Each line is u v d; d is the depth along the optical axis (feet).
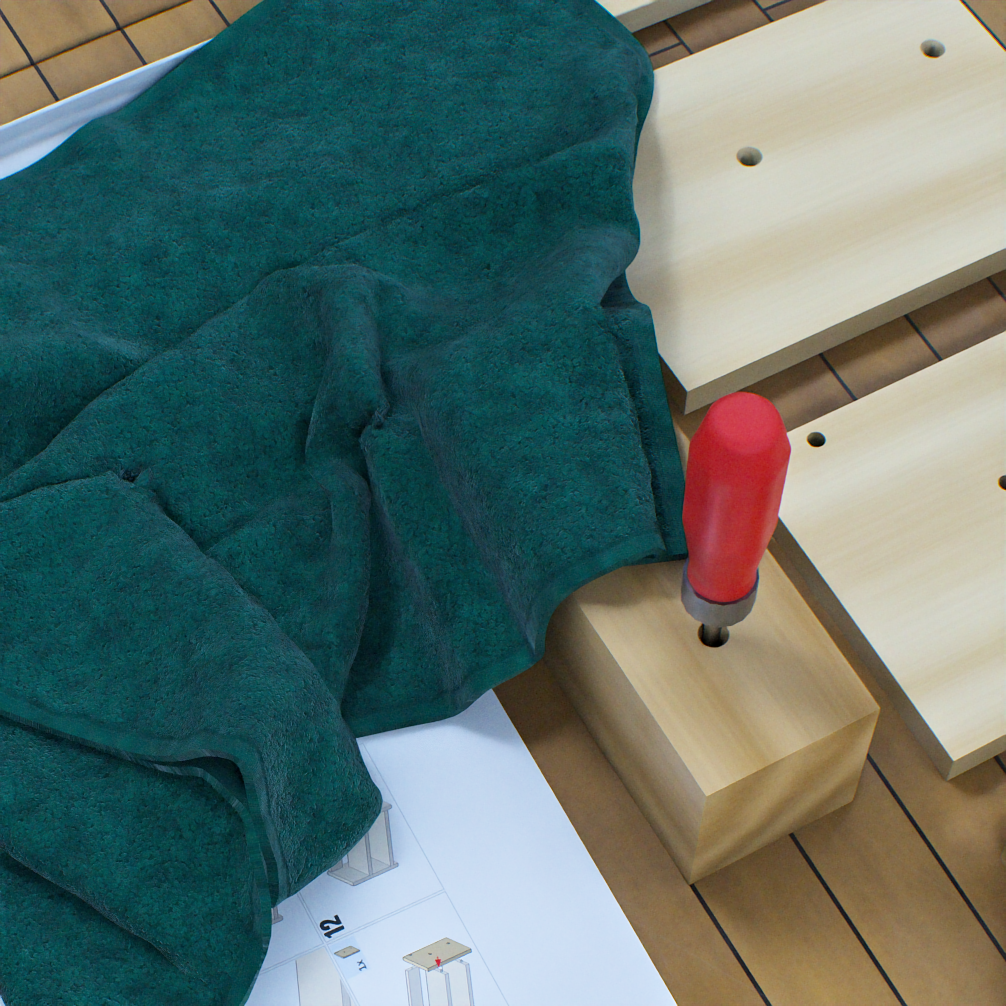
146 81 3.714
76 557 3.242
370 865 3.148
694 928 3.085
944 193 3.502
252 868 3.059
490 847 3.149
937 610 3.201
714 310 3.431
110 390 3.403
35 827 3.100
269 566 3.297
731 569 2.810
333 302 3.341
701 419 3.415
